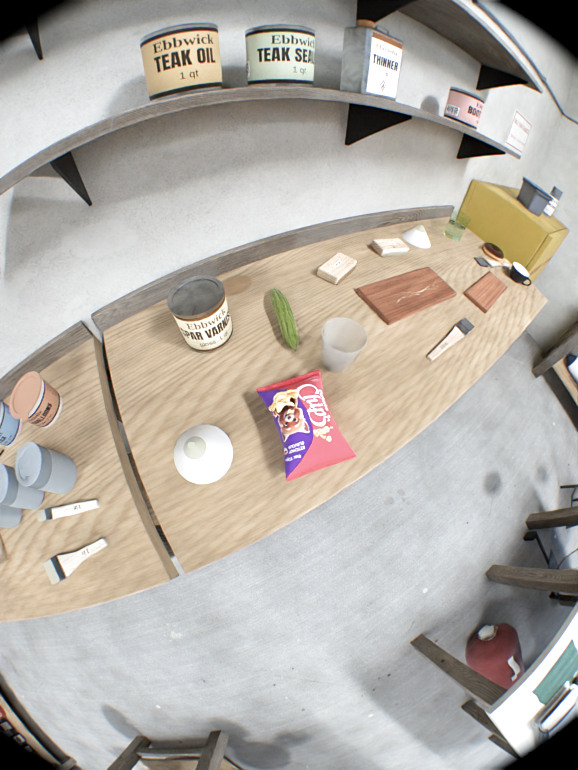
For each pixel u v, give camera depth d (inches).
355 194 25.43
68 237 14.19
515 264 26.92
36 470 12.17
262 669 30.96
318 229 26.88
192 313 16.88
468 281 26.50
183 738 17.32
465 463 49.87
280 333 22.07
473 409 55.97
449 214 35.09
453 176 27.91
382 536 44.05
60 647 26.23
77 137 5.26
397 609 36.38
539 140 21.61
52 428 17.97
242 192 19.73
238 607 37.94
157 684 26.58
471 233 33.47
